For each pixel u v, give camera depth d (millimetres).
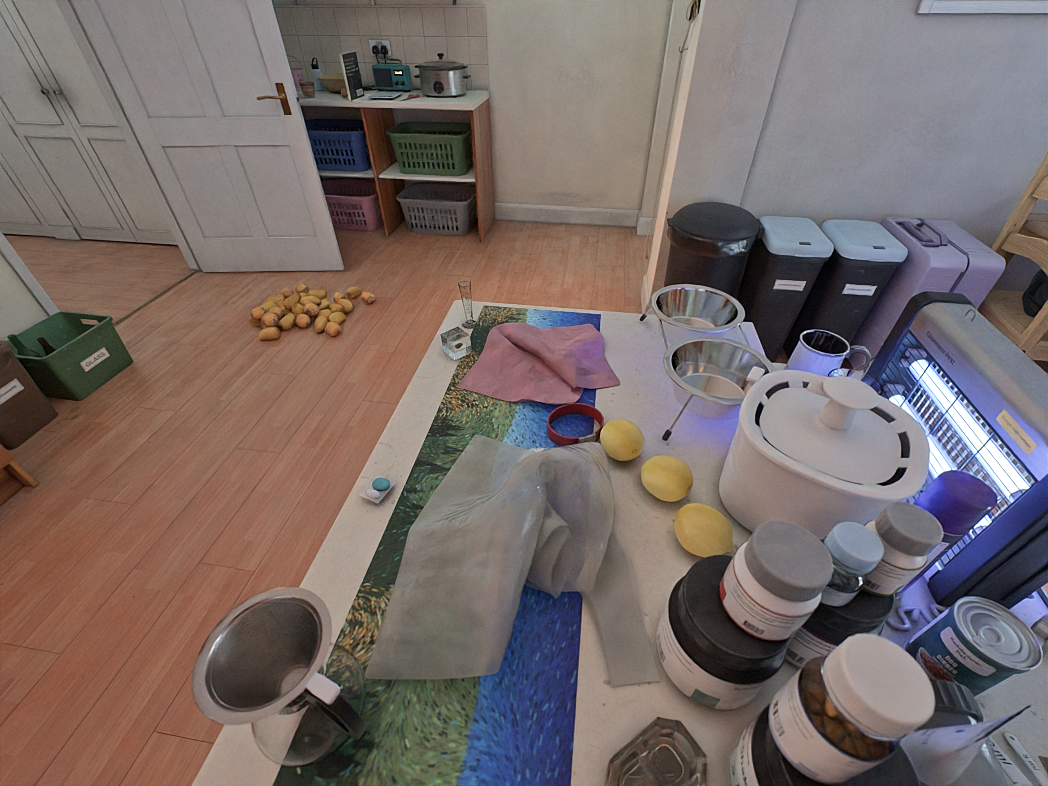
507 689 468
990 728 329
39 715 1228
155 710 1235
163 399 2182
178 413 2109
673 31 2836
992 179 2026
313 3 3152
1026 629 503
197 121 2588
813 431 545
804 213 2225
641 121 3300
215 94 2516
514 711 454
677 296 931
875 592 424
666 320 830
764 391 603
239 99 2538
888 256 1873
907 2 1718
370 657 491
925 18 1738
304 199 2882
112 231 3500
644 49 3040
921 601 634
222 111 2572
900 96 1894
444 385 832
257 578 1513
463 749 431
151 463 1885
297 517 1689
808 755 310
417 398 806
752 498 569
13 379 1908
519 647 498
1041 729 524
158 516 1694
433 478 672
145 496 1761
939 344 671
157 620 1413
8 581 1508
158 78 2469
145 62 2424
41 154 3189
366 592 544
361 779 415
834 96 1926
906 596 639
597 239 3579
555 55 3132
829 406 533
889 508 402
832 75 1884
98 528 1656
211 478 1826
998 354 605
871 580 419
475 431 744
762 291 2072
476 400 800
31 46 2757
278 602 379
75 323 2313
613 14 2952
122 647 1355
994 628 502
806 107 1963
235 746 434
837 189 2140
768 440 546
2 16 2678
